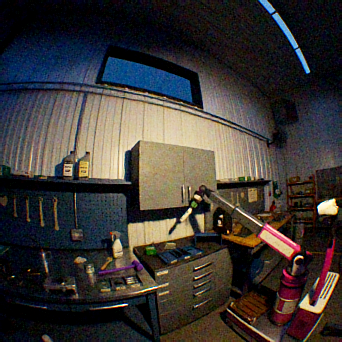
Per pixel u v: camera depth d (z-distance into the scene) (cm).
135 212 143.5
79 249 107.7
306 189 295.4
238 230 166.8
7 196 74.8
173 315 84.4
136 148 130.3
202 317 101.1
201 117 211.5
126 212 134.1
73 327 53.5
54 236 97.8
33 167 97.7
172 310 85.5
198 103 219.3
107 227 122.3
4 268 34.0
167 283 88.9
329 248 36.0
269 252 197.1
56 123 113.9
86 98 125.6
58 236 100.4
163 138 173.3
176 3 145.1
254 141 287.0
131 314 91.6
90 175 127.0
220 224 169.2
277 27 151.5
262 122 330.9
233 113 262.3
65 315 64.2
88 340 45.2
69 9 108.8
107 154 138.4
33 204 89.6
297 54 183.8
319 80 242.9
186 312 90.5
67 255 89.6
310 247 181.3
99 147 135.1
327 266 33.1
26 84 92.5
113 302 54.8
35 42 90.8
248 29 182.2
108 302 53.5
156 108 175.3
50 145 109.3
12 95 83.6
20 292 27.0
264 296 90.6
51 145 109.8
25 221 81.8
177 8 156.2
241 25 176.8
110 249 119.8
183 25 195.9
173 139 180.5
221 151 222.5
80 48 128.6
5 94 76.4
